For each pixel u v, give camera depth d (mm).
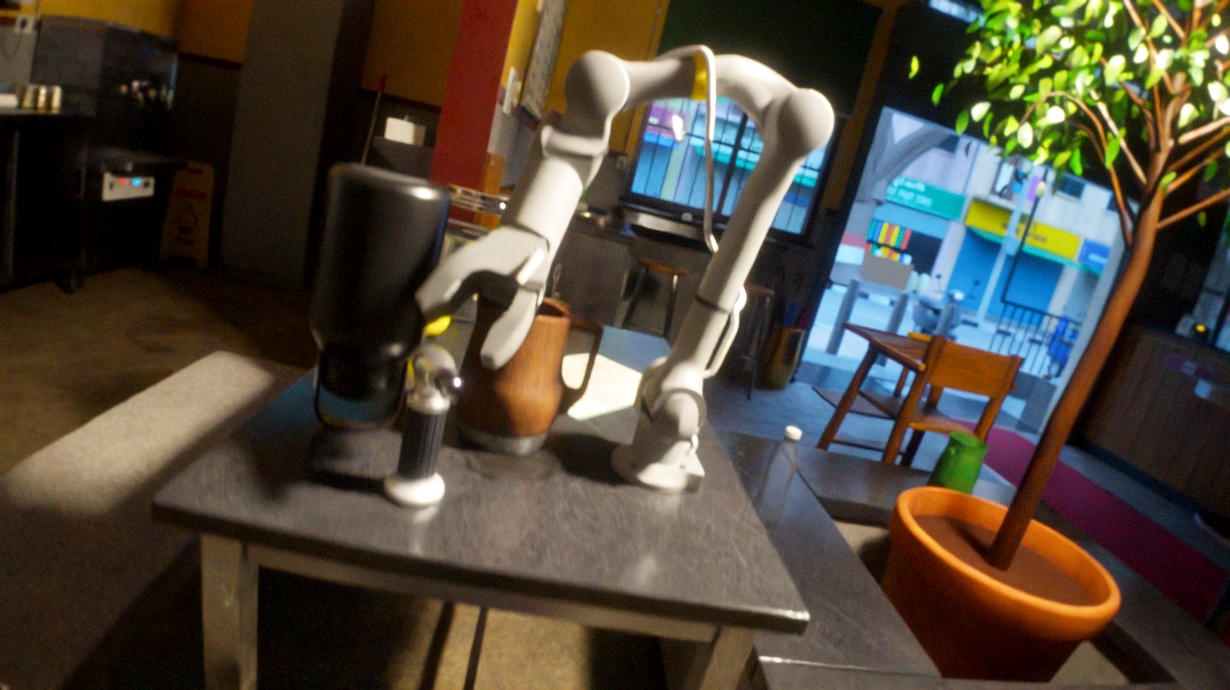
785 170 667
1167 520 3512
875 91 4007
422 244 610
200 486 514
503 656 1370
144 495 888
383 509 561
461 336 1125
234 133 3293
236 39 3591
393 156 1837
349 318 598
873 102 4007
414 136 1846
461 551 533
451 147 1786
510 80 1886
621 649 1488
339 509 543
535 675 1340
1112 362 4690
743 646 604
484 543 553
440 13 3673
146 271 3246
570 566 552
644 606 544
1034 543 1420
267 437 623
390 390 669
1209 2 667
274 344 2756
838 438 2478
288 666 1174
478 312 717
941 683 944
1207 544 3240
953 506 1501
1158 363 4261
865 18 3872
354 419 714
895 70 3960
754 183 681
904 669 962
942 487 1745
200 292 3157
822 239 4273
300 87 3263
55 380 1905
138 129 2847
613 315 2422
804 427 3554
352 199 570
